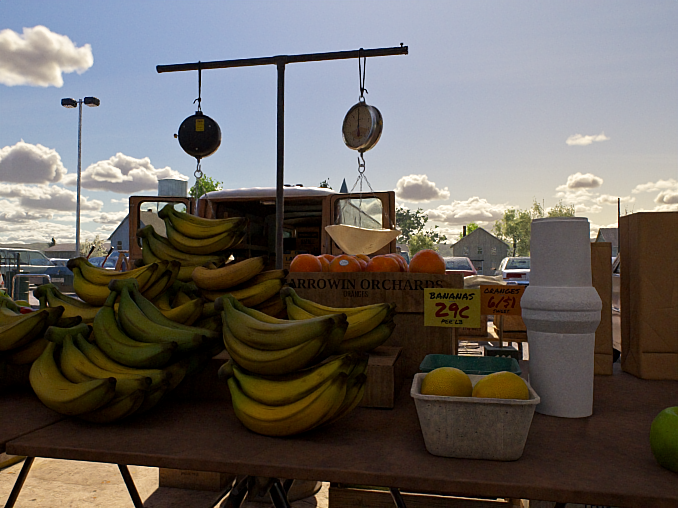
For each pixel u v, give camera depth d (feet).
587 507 4.500
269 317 2.575
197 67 8.372
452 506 4.573
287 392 2.296
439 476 1.877
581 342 2.646
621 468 1.964
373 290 3.620
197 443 2.219
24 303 4.498
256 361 2.387
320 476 1.952
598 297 2.687
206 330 2.770
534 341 2.753
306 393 2.245
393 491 3.808
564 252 2.673
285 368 2.331
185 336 2.635
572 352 2.643
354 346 3.071
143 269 3.335
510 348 4.142
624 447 2.200
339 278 3.681
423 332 3.552
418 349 3.558
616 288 16.632
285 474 1.979
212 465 2.037
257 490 2.144
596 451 2.149
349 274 3.666
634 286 3.727
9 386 3.279
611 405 2.894
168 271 3.456
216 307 2.606
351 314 3.075
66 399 2.356
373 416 2.646
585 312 2.622
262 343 2.374
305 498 7.481
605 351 3.750
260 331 2.391
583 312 2.620
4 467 8.595
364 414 2.682
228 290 3.494
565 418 2.631
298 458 2.048
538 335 2.724
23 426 2.446
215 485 7.686
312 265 3.944
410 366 3.565
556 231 2.692
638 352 3.652
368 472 1.920
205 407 2.801
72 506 7.193
